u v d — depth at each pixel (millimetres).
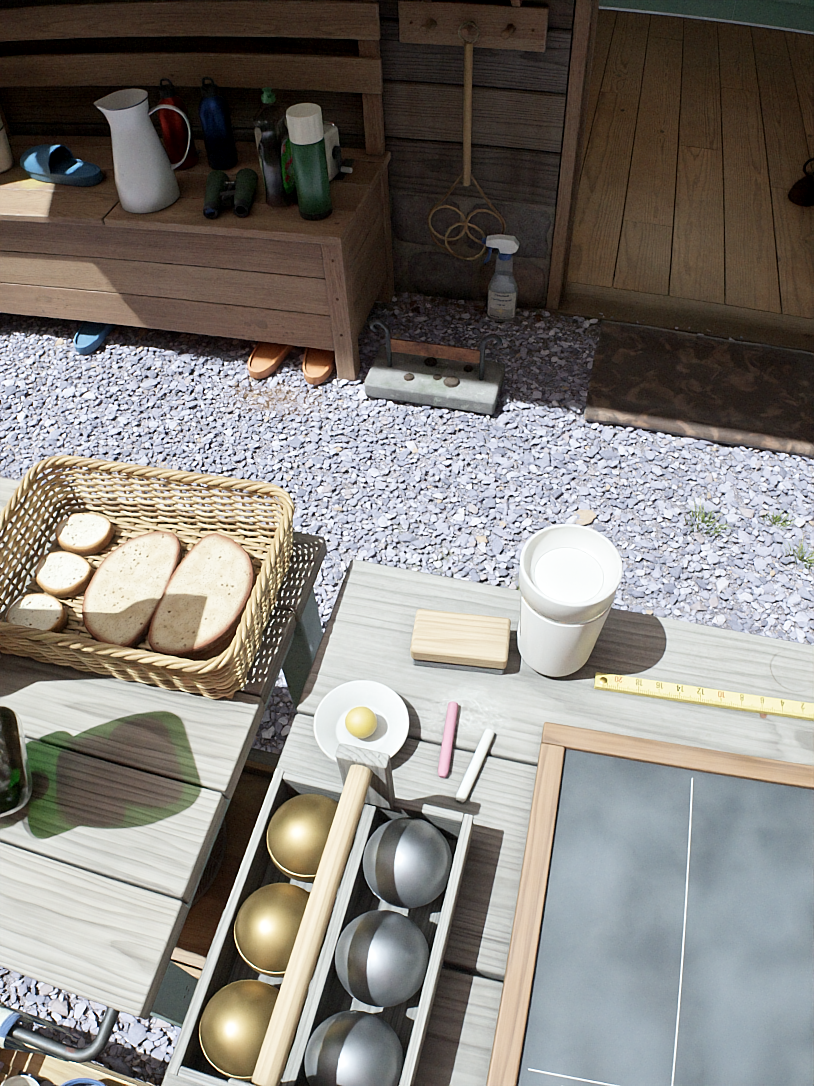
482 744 761
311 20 1783
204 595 822
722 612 1719
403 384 2097
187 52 1926
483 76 1860
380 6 1784
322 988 602
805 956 632
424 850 637
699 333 2262
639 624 842
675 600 1729
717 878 676
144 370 2278
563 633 722
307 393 2186
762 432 1988
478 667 809
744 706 773
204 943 1152
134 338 2372
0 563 831
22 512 945
